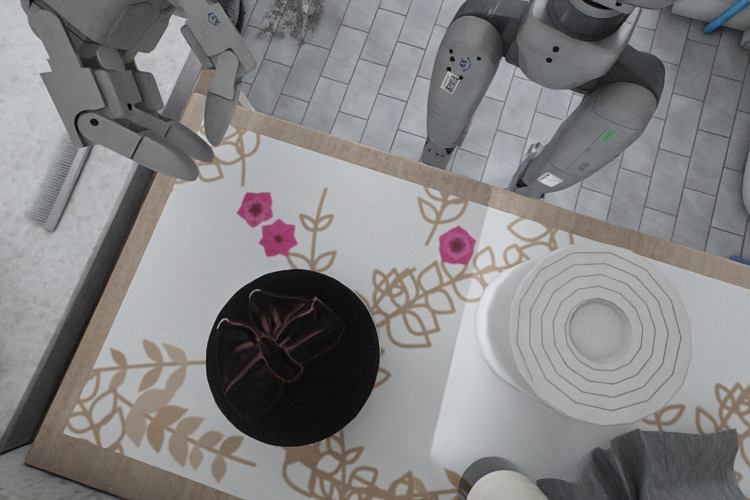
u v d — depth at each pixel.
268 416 0.253
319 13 1.359
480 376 0.333
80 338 0.372
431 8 1.359
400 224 0.355
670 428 0.325
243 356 0.252
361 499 0.318
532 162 0.839
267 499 0.319
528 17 0.499
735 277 0.346
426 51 1.333
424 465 0.322
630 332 0.243
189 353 0.338
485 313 0.306
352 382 0.259
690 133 1.278
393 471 0.322
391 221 0.355
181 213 0.358
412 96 1.306
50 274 0.351
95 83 0.197
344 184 0.361
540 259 0.251
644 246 0.351
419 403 0.330
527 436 0.325
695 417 0.327
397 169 0.364
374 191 0.360
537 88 1.308
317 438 0.260
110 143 0.208
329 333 0.251
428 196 0.359
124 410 0.331
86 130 0.204
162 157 0.218
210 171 0.365
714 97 1.297
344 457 0.324
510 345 0.244
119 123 0.213
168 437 0.327
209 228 0.356
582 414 0.235
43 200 0.362
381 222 0.355
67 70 0.193
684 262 0.348
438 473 0.321
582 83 0.544
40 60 0.385
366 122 1.293
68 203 0.361
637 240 0.352
